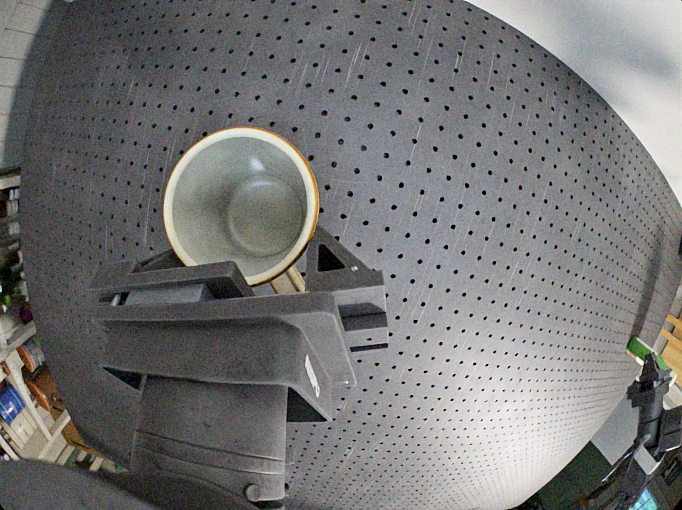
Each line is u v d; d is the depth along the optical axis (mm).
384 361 361
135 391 384
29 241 300
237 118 274
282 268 134
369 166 292
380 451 424
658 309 382
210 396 71
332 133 282
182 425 61
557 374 395
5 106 308
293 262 135
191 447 58
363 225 310
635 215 310
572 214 309
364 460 431
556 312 353
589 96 258
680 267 353
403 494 492
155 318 81
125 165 280
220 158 151
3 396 378
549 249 323
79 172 277
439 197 302
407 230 312
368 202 303
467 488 507
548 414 432
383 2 236
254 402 78
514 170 294
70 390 403
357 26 247
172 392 68
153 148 277
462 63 258
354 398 380
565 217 310
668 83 104
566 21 165
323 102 272
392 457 432
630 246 327
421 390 380
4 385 453
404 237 314
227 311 80
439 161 291
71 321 345
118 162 280
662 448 107
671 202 301
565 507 1053
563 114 270
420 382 375
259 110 272
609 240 322
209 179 162
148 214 299
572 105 265
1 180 372
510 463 484
